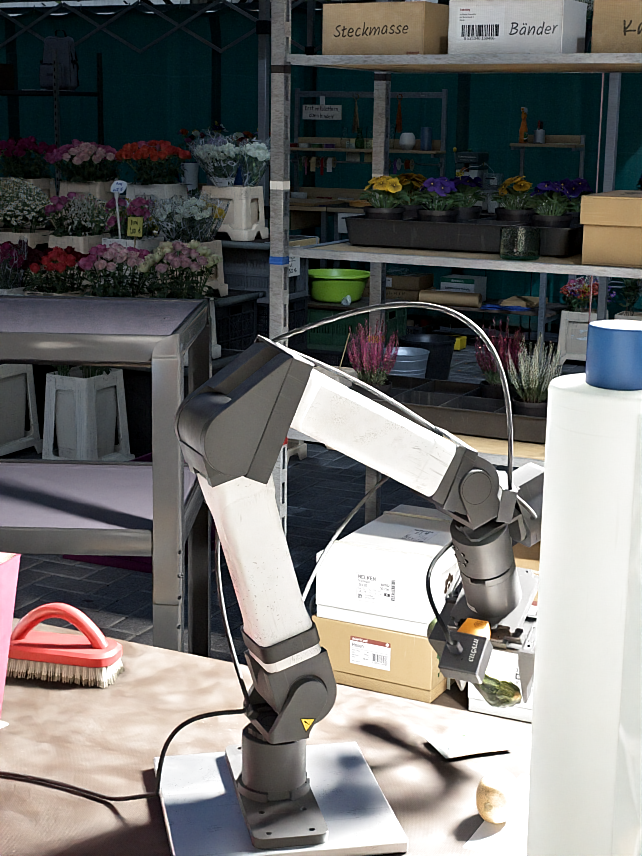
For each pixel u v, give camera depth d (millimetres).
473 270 9808
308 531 5126
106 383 5832
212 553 4853
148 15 10540
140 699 1638
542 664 964
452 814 1378
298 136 9909
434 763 1486
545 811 975
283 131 2989
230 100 10387
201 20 10373
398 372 7357
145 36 10593
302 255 3028
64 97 11024
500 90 9469
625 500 906
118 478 3153
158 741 1529
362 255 2966
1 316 2897
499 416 3050
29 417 6266
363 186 10053
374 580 3129
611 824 953
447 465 1345
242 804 1346
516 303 9045
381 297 3539
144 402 6130
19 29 11091
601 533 913
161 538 2726
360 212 9055
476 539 1384
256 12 10144
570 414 913
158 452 2691
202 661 1755
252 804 1344
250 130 10336
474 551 1387
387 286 9316
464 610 1461
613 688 933
